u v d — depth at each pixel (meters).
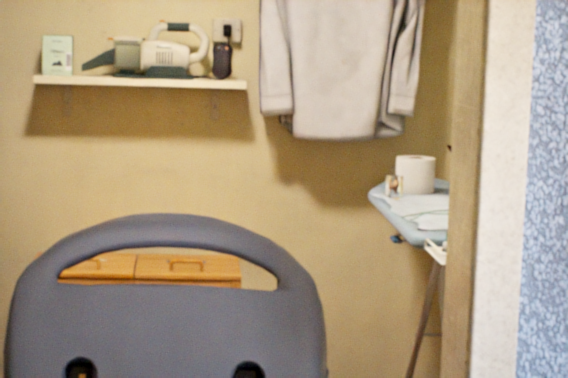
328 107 4.206
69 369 1.945
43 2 4.299
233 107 4.382
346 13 4.202
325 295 4.484
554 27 1.637
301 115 4.197
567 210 1.671
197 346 1.937
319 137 4.212
